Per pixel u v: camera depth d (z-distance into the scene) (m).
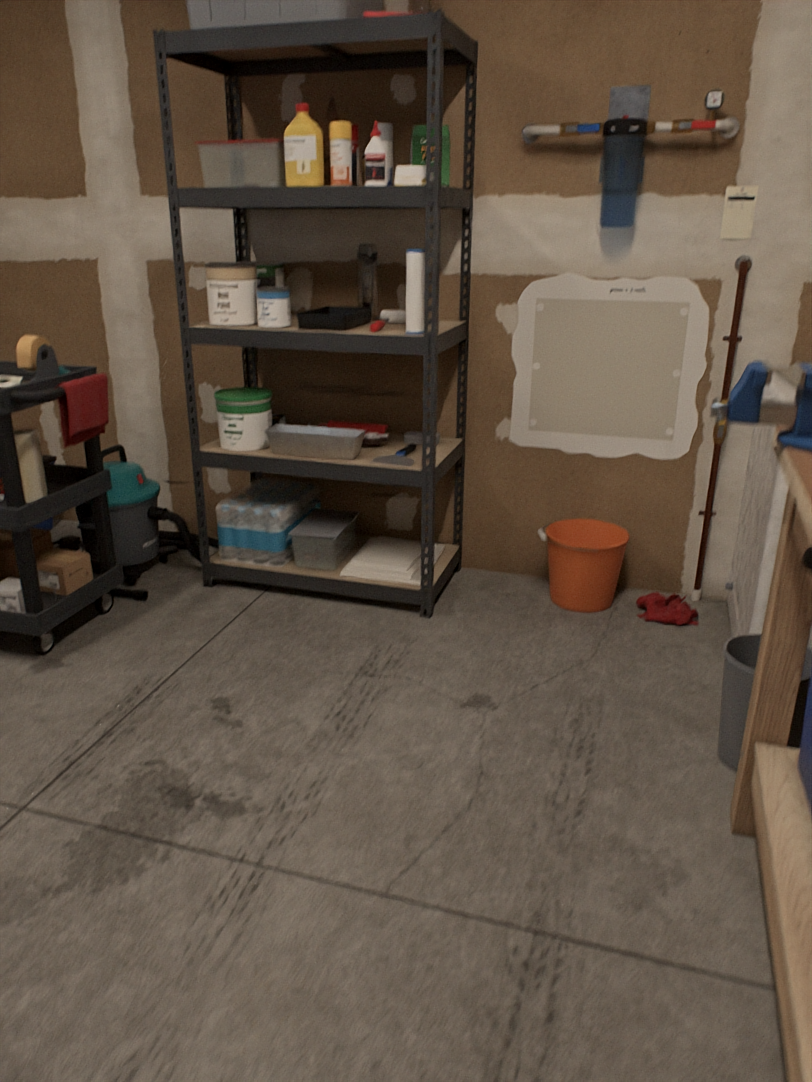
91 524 3.032
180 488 3.558
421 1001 1.461
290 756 2.128
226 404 2.860
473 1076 1.333
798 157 2.484
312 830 1.870
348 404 3.193
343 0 2.343
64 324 3.449
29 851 1.807
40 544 2.820
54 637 2.649
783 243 2.573
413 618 2.867
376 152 2.439
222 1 2.434
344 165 2.486
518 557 3.201
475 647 2.673
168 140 2.594
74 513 3.779
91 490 2.655
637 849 1.815
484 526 3.198
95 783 2.025
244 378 3.240
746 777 1.803
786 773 1.666
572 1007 1.451
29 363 2.420
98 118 3.096
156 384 3.416
